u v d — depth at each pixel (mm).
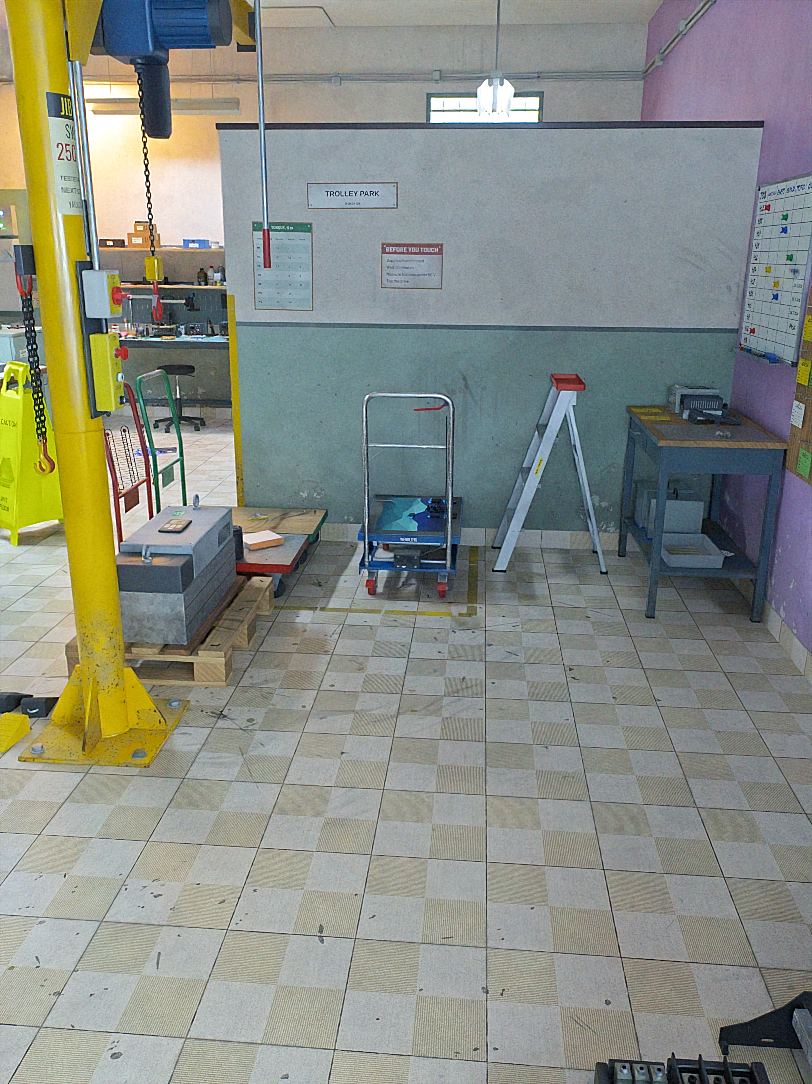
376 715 3088
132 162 7998
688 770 2775
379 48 7552
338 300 4580
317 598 4134
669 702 3196
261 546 4239
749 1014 1885
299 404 4760
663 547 4007
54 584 4281
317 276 4553
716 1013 1887
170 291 8290
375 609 4009
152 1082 1720
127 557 3291
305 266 4539
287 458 4855
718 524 4569
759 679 3377
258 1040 1812
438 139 4311
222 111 7299
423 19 7284
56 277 2469
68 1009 1883
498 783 2697
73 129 2421
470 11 7035
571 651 3602
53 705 3128
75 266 2484
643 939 2088
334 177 4404
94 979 1961
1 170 8116
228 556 3809
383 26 7500
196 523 3610
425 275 4502
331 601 4099
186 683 3281
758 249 4132
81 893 2222
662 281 4418
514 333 4554
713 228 4326
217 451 7186
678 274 4402
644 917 2157
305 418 4780
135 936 2084
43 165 2382
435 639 3703
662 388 4573
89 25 2535
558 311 4503
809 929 2124
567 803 2602
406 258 4485
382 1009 1888
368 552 4118
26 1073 1737
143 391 8621
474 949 2053
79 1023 1849
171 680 3284
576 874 2304
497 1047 1800
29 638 3682
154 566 3211
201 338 7878
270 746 2889
